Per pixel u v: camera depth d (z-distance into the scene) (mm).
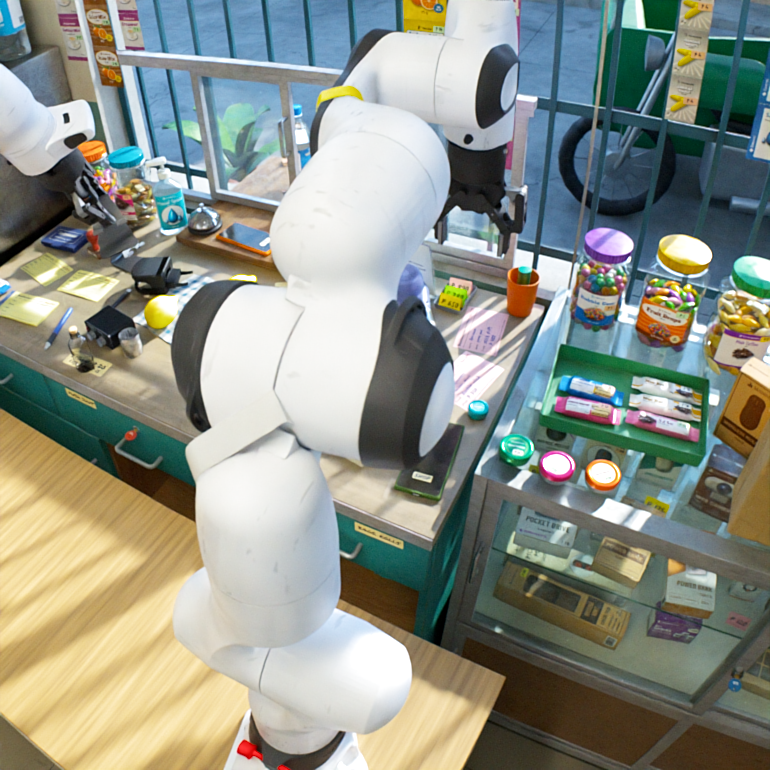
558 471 935
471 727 830
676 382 1036
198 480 494
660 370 1043
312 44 1429
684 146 3165
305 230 473
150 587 1089
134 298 1553
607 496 1413
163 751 866
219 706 913
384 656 588
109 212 1105
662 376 1046
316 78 1410
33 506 1254
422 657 928
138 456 1397
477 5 704
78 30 1573
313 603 513
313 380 463
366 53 721
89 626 1042
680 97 909
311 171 502
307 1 1371
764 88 824
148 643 1008
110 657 994
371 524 1036
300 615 514
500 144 798
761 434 790
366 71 700
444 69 682
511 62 681
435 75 689
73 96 1840
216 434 491
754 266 966
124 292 1567
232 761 837
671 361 2340
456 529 1137
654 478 1142
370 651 591
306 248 475
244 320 499
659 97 3099
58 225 1871
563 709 1231
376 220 469
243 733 867
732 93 979
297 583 486
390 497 1043
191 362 513
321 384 460
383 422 441
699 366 2293
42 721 916
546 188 1293
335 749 744
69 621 1052
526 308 1304
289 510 457
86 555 1154
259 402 479
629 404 1019
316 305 486
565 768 1359
